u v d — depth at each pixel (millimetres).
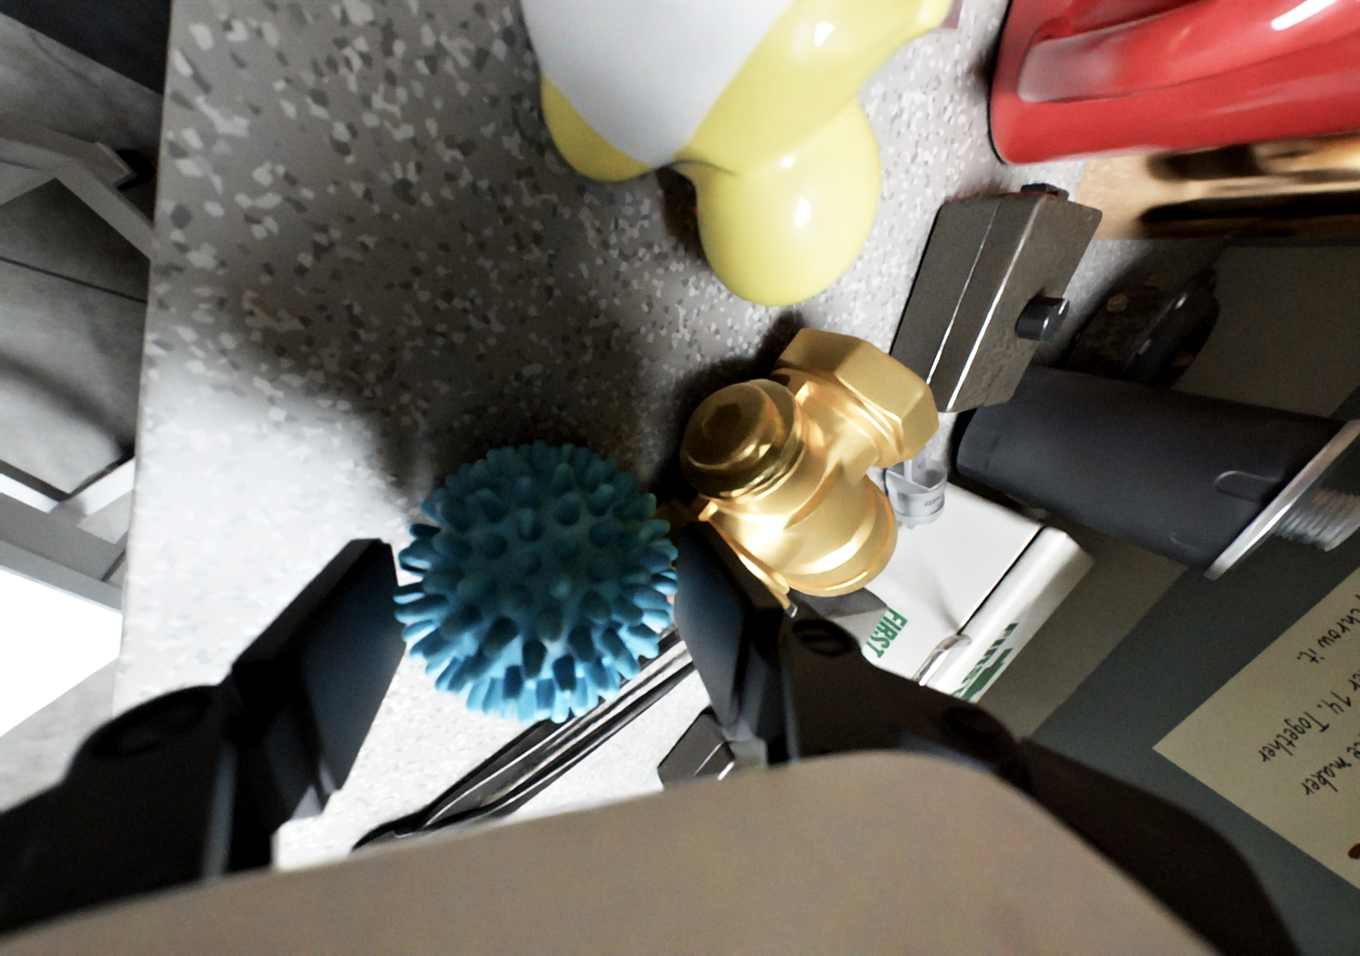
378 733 147
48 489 574
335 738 66
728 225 83
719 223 84
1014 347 172
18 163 413
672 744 269
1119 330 264
